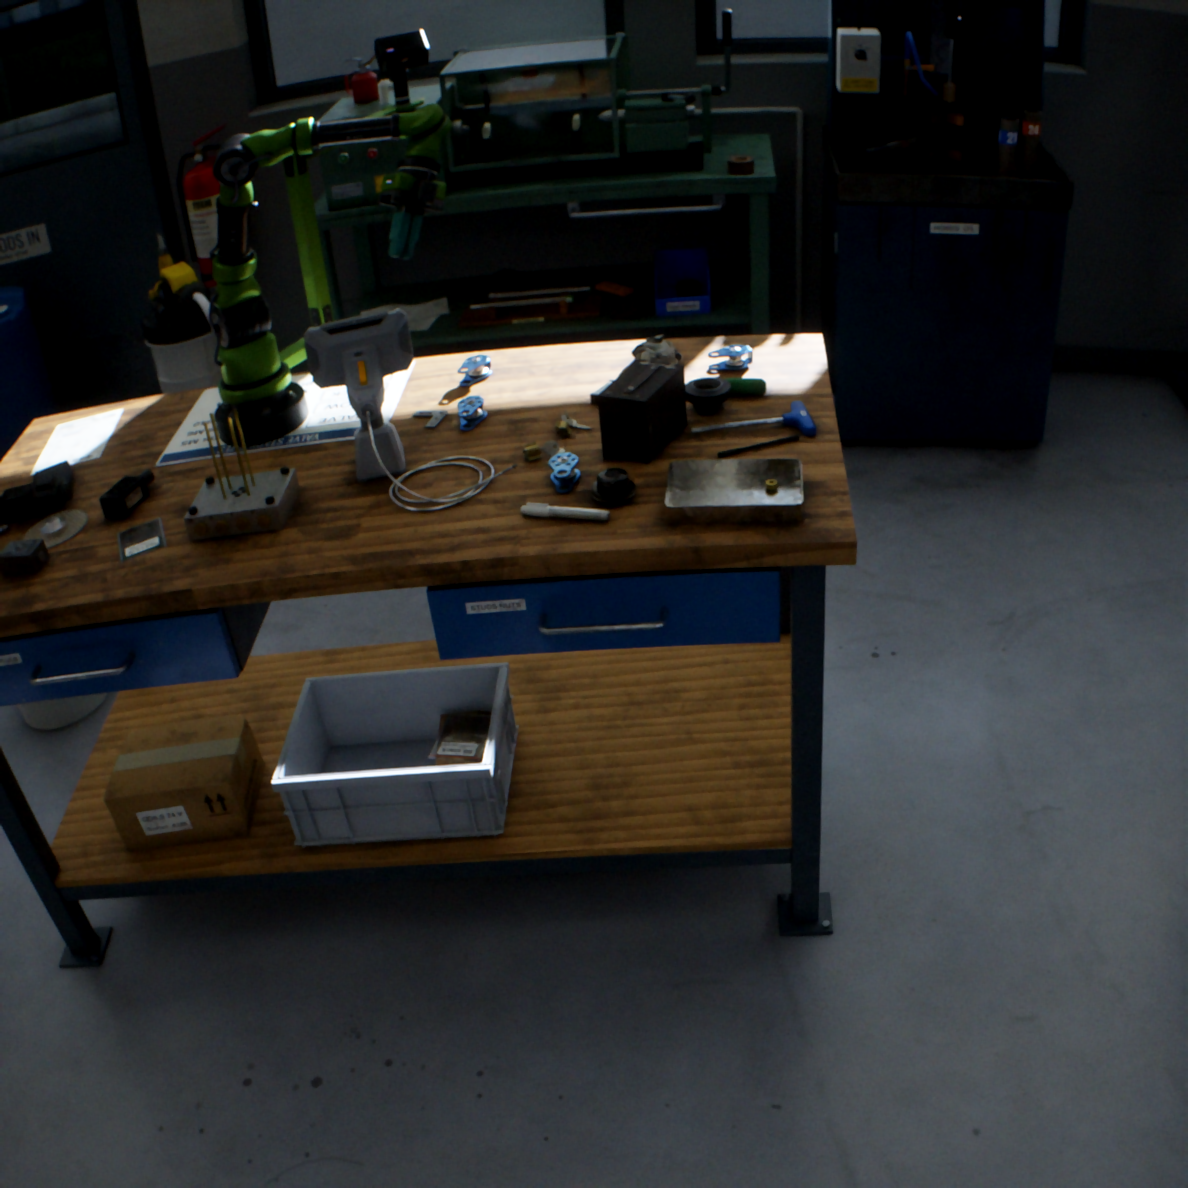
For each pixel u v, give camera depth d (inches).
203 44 116.56
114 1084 88.73
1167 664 120.20
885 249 126.34
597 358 88.27
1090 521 136.27
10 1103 87.30
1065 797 108.18
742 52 129.61
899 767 110.18
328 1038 91.80
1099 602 126.35
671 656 105.85
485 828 92.07
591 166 121.91
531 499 75.25
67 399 154.70
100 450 83.09
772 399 83.60
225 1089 88.76
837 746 111.78
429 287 141.85
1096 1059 91.37
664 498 75.07
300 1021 92.73
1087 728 113.88
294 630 123.45
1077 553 132.01
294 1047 91.24
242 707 102.46
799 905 97.30
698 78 128.70
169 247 136.37
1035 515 136.66
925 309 132.03
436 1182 84.53
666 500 73.44
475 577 72.04
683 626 77.27
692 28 123.75
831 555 72.70
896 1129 87.68
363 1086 89.23
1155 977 96.10
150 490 78.47
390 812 90.19
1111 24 124.20
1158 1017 93.74
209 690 104.07
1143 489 141.36
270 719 101.37
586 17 125.30
